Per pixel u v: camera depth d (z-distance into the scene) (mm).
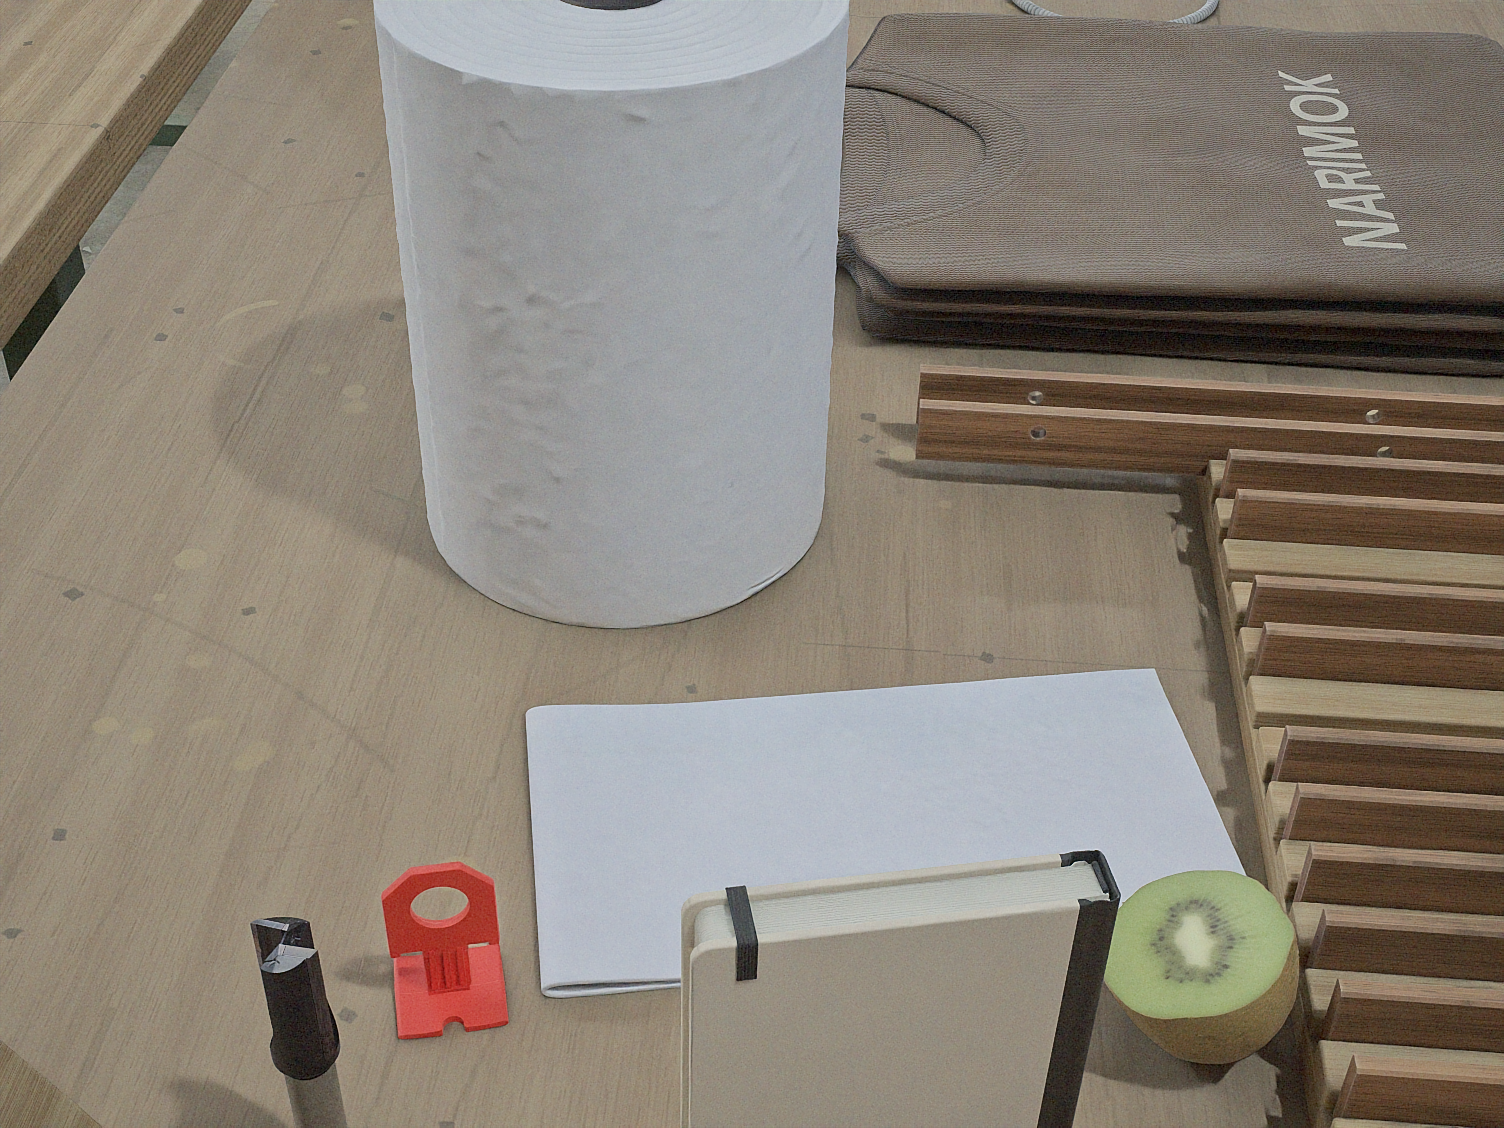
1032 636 681
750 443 650
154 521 725
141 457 757
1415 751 586
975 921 393
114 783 617
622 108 558
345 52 1060
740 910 392
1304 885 556
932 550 719
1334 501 682
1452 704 626
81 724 638
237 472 751
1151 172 883
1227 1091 531
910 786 617
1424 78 966
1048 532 729
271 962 445
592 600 673
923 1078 423
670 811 605
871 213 857
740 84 566
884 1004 404
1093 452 736
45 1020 543
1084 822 606
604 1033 543
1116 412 729
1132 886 585
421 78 577
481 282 606
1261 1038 511
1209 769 630
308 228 904
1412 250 829
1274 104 943
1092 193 866
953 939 395
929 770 623
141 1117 519
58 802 610
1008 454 740
